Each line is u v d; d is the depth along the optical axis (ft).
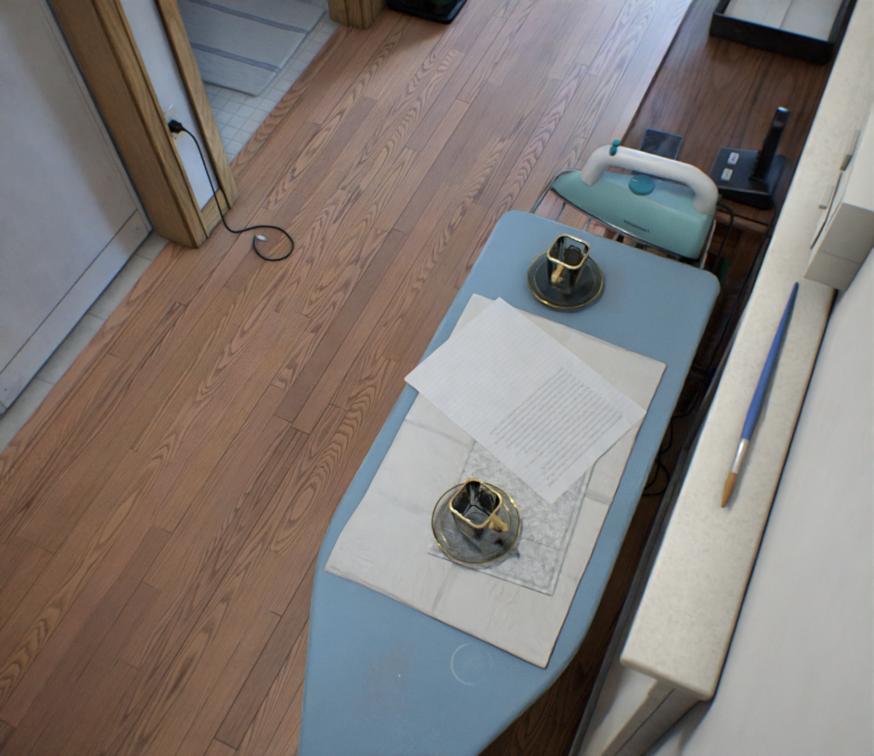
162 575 6.942
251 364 7.918
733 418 2.279
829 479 1.639
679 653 1.982
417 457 4.234
